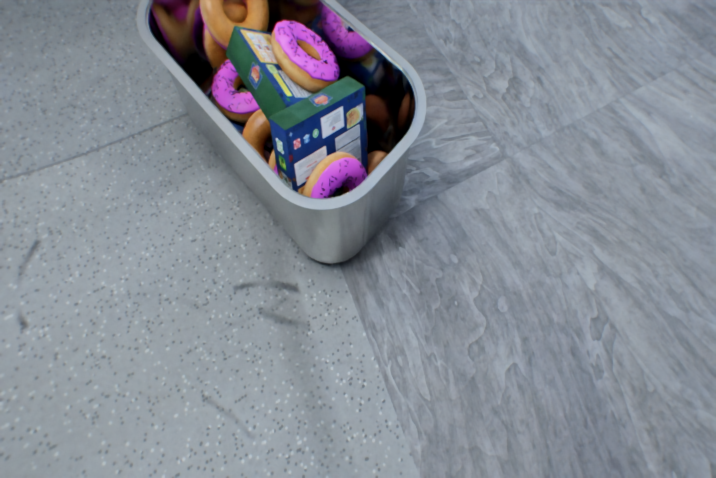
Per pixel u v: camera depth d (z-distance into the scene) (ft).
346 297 1.997
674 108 2.483
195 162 2.319
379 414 1.783
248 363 1.870
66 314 1.964
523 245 2.116
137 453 1.725
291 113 1.772
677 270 2.064
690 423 1.787
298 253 2.093
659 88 2.548
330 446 1.732
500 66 2.630
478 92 2.541
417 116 1.786
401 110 2.028
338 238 1.847
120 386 1.831
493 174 2.294
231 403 1.801
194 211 2.191
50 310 1.973
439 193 2.243
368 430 1.757
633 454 1.732
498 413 1.787
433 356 1.884
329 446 1.732
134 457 1.719
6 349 1.905
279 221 2.069
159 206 2.202
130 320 1.951
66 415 1.789
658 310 1.980
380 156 2.121
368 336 1.920
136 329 1.933
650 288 2.025
